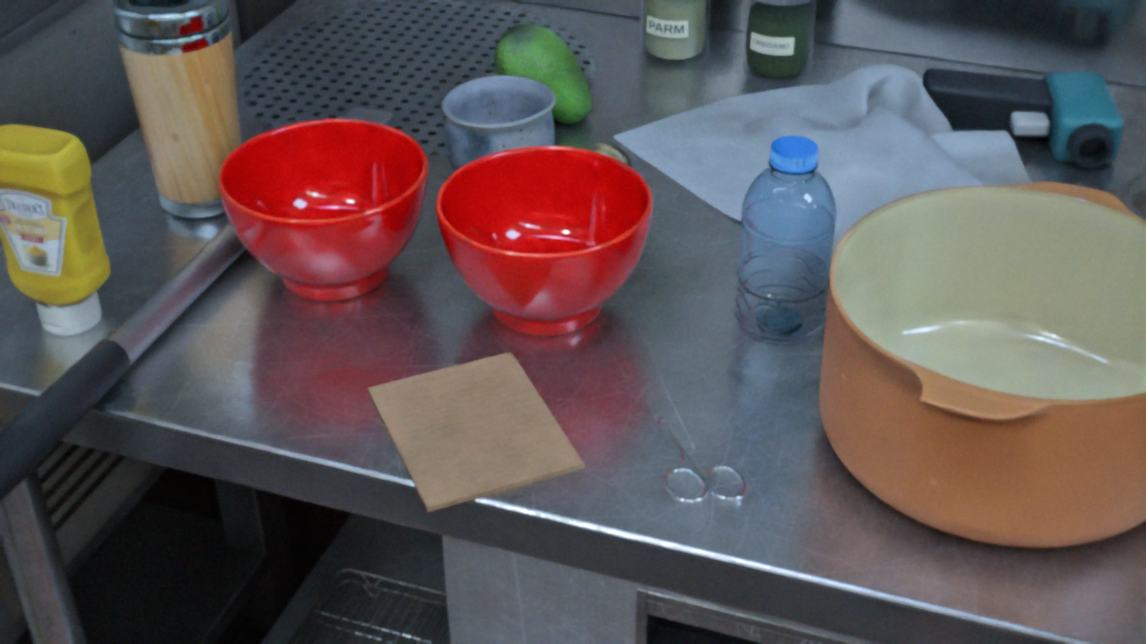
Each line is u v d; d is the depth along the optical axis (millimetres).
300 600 1757
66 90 1325
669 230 1167
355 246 1033
